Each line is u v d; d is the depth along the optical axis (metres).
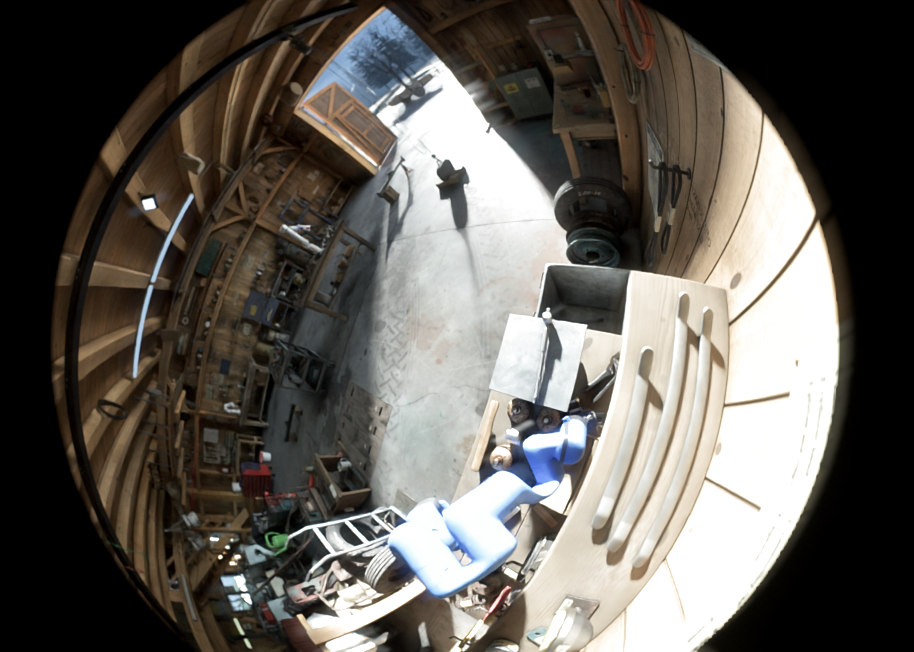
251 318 4.827
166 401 2.946
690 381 0.241
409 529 0.336
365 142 4.846
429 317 2.450
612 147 1.387
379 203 4.314
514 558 0.639
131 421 1.252
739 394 0.148
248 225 4.206
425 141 4.288
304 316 4.947
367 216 4.447
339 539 1.561
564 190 1.224
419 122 5.356
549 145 2.126
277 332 5.292
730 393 0.174
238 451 4.433
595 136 1.043
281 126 3.320
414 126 5.434
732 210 0.136
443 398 2.071
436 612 1.337
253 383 5.147
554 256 1.795
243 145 2.507
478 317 2.092
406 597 0.666
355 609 1.047
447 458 1.872
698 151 0.175
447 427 1.962
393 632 1.356
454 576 0.267
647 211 0.939
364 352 2.979
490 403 0.844
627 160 0.881
